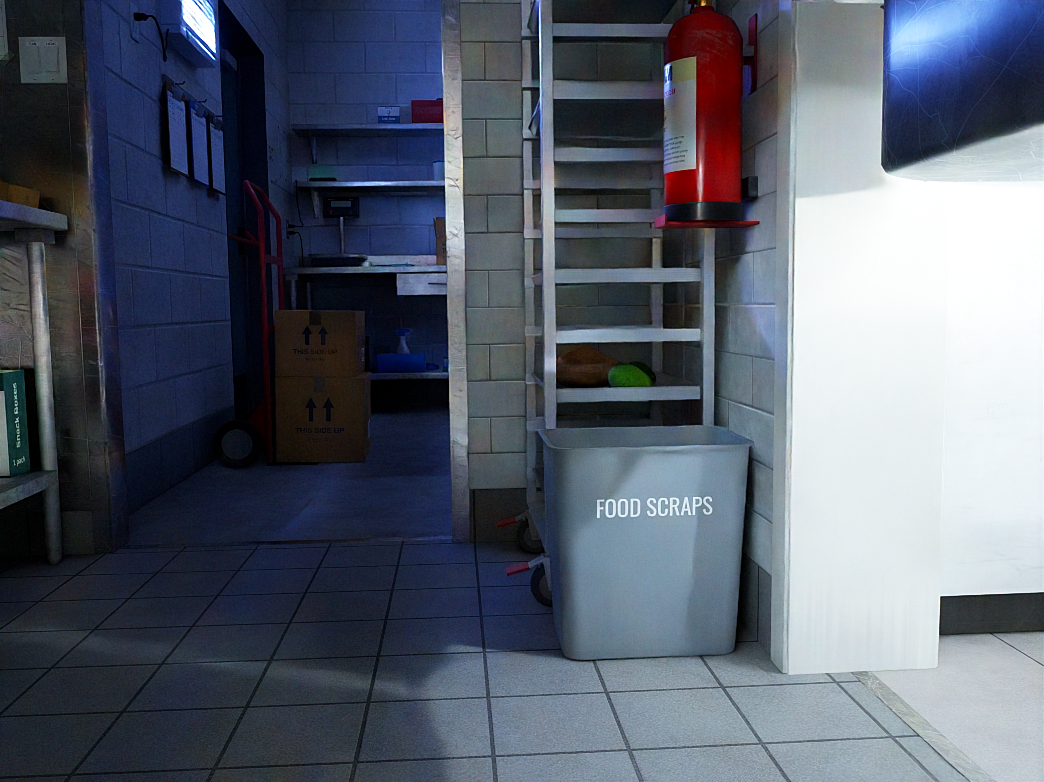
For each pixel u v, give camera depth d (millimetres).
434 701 1500
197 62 3667
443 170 5842
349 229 6044
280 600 2031
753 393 1742
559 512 1634
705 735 1368
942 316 1543
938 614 1601
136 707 1490
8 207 2021
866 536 1570
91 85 2348
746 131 1751
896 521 1572
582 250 2451
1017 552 1685
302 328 3780
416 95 5993
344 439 3812
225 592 2093
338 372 3806
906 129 420
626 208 2449
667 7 2057
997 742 1330
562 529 1634
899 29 424
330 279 6066
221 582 2170
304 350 3788
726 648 1676
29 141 2327
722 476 1628
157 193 3236
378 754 1324
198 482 3435
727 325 1900
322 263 5544
